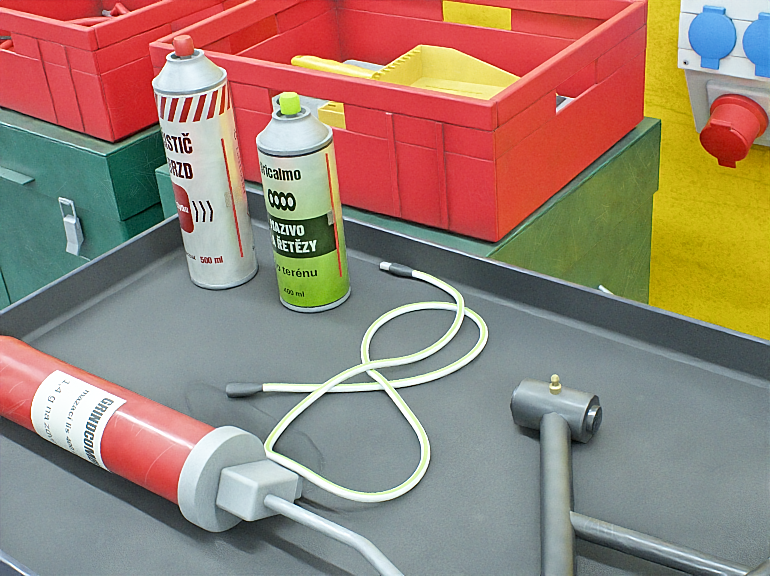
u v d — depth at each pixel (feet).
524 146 3.927
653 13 5.013
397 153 4.013
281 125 3.072
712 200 5.258
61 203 5.391
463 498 2.571
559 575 2.211
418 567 2.397
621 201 4.686
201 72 3.173
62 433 2.706
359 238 3.562
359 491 2.623
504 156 3.827
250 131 4.424
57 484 2.741
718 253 5.369
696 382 2.870
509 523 2.488
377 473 2.673
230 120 3.275
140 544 2.533
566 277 4.482
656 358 2.975
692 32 4.563
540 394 2.695
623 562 2.359
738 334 2.826
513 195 3.950
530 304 3.225
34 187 5.523
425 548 2.444
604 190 4.527
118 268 3.541
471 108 3.719
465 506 2.548
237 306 3.391
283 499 2.487
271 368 3.091
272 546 2.491
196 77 3.163
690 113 5.124
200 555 2.486
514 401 2.714
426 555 2.426
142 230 5.289
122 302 3.472
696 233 5.395
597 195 4.488
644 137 4.701
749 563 2.326
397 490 2.577
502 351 3.065
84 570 2.477
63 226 5.535
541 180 4.099
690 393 2.833
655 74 5.146
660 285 5.669
